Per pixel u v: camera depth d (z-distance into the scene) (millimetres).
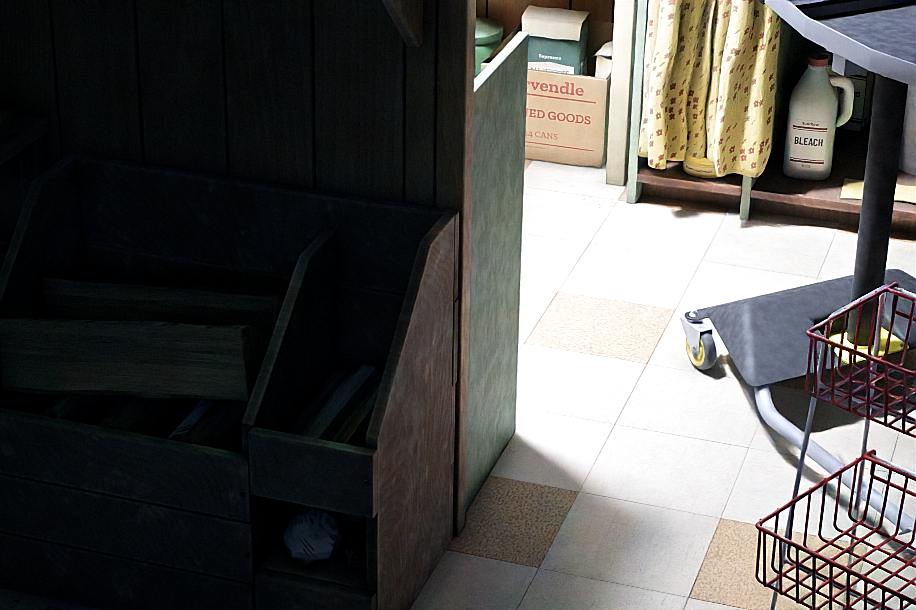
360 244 2941
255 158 2966
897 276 3645
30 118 3037
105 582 2927
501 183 3099
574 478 3300
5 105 3064
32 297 2974
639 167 4263
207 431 2842
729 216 4234
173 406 2942
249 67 2905
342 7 2819
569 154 4447
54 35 2985
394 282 2951
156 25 2924
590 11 4745
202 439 2829
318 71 2873
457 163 2864
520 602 2990
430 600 2989
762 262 4038
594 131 4405
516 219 3217
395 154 2891
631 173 4251
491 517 3192
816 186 4203
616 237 4132
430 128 2856
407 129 2868
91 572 2928
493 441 3297
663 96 4072
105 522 2879
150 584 2902
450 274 2896
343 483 2718
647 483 3290
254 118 2938
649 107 4100
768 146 4093
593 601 2994
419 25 2768
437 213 2880
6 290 2897
